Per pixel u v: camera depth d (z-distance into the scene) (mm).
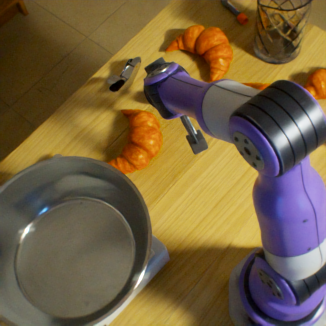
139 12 2210
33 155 922
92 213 777
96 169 738
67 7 2264
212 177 868
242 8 1037
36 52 2159
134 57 1005
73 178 763
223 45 939
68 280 732
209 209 842
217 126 443
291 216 443
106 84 980
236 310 717
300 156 389
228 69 970
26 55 2157
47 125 949
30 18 2254
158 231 832
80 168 746
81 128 939
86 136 930
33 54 2156
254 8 1034
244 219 828
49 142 931
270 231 472
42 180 754
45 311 714
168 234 828
